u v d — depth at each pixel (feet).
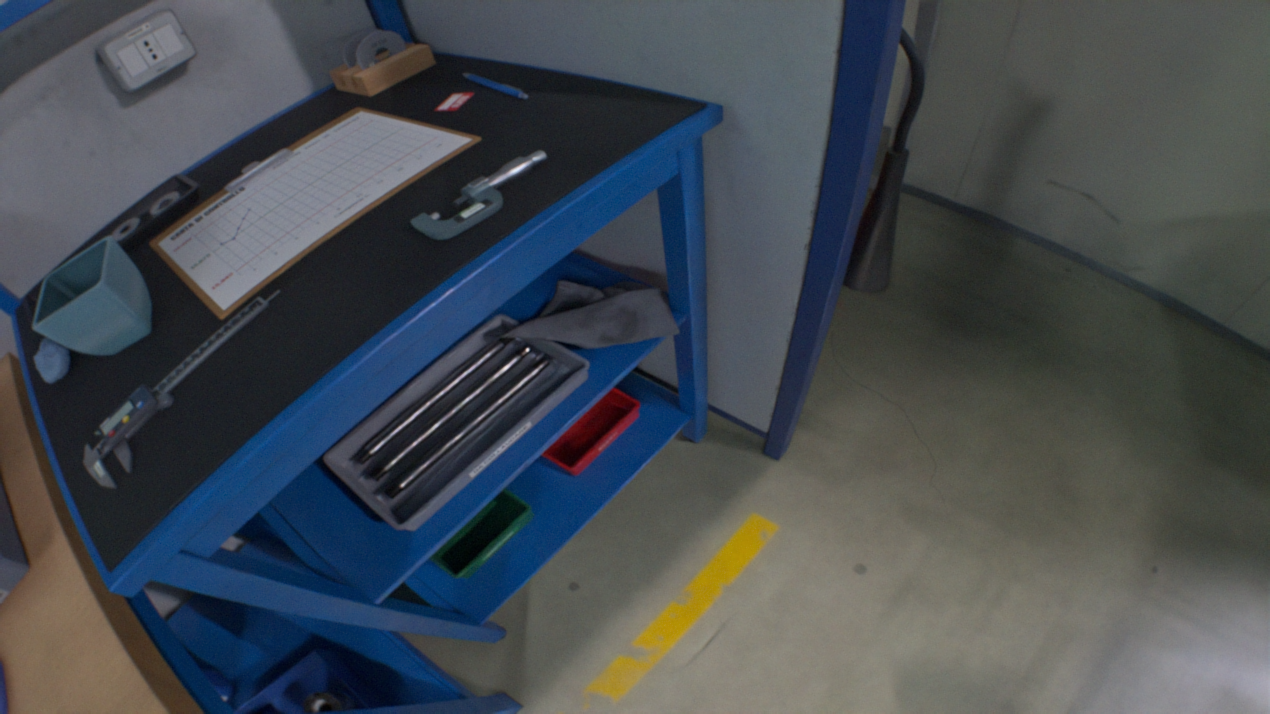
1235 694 2.422
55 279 1.269
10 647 0.962
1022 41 3.799
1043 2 3.380
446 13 2.279
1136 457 3.846
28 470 1.357
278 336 1.355
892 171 2.199
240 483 1.167
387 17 2.321
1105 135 3.969
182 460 1.145
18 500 1.285
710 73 1.829
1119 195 4.310
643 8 1.727
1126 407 4.138
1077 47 3.511
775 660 3.350
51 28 1.259
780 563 3.772
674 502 4.136
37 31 1.220
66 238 1.807
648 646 3.495
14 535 1.137
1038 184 4.847
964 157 5.178
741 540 3.908
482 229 1.519
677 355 3.313
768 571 3.746
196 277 1.536
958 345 4.727
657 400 4.035
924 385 4.522
